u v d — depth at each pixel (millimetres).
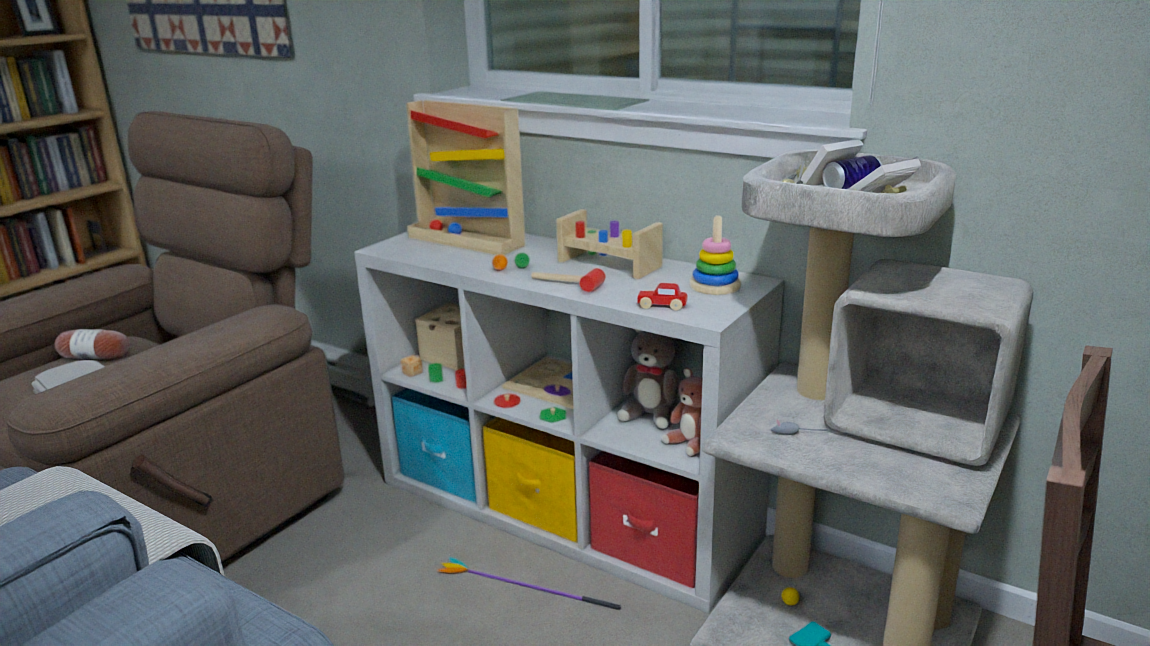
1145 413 1754
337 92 2721
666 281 2086
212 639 1031
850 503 2210
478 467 2398
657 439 2121
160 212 2513
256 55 2871
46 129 3487
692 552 2088
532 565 2287
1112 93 1597
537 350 2530
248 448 2241
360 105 2685
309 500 2458
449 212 2407
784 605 2073
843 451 1738
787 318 2126
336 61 2676
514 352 2433
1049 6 1604
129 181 3579
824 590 2117
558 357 2565
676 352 2346
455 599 2175
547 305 2043
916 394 1886
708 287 1997
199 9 2924
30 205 3254
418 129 2400
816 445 1761
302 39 2725
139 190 2573
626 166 2230
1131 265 1677
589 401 2145
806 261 2046
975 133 1748
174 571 1065
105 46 3336
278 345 2244
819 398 1935
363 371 3042
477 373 2308
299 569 2298
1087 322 1755
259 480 2293
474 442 2369
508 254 2305
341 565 2309
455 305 2616
